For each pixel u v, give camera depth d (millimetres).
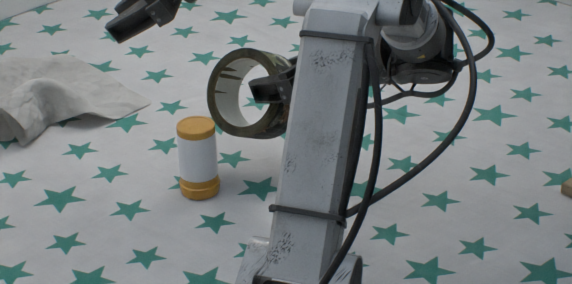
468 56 1034
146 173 1464
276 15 1879
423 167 964
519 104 1589
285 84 1302
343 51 954
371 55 938
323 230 951
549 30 1793
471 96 1002
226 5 1922
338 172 952
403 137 1521
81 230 1358
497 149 1486
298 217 958
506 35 1783
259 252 974
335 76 955
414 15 1011
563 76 1657
